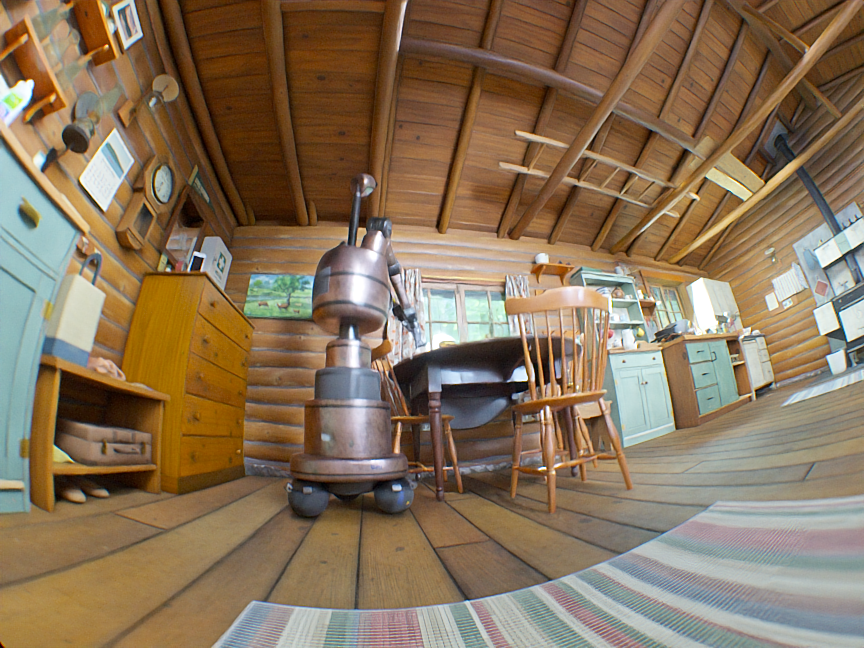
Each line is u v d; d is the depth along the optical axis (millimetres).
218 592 340
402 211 2902
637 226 3027
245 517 853
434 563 611
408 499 1097
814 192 1840
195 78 1218
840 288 1553
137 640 124
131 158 977
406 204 2849
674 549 402
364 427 1146
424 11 1580
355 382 1242
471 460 2196
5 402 241
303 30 1199
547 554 587
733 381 2367
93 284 684
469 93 2112
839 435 432
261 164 2081
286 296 2362
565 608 332
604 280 3060
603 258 3369
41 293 397
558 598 366
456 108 2202
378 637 295
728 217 2724
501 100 2172
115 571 247
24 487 227
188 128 1449
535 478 1635
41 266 391
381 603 416
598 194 2952
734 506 453
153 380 1076
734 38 1431
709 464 919
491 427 2325
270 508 1033
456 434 2248
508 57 1751
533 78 1873
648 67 1876
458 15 1621
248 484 1448
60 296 504
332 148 2064
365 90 1651
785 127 2060
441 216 2940
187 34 978
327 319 1375
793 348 2402
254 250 2479
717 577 249
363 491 1104
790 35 751
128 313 1129
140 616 174
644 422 2266
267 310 2280
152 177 1108
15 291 303
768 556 216
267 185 2304
